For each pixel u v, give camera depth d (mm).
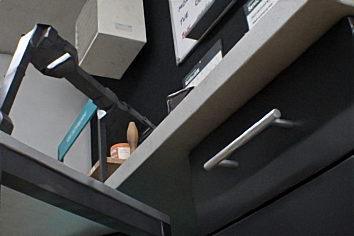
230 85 704
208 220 794
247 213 711
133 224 828
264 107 704
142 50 2708
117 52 2591
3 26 3059
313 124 611
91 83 1193
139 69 2710
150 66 2583
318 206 583
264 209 673
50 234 943
